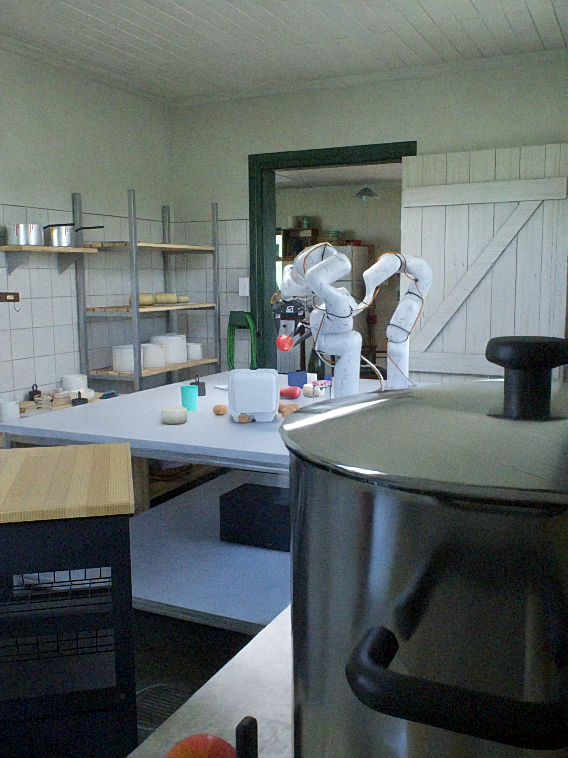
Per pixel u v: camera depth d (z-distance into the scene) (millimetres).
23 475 1798
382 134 4298
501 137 4027
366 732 302
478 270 4073
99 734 1649
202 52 3824
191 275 4954
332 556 309
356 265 9204
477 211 4054
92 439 2681
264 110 4587
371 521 289
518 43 3716
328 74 4264
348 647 306
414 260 3255
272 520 3136
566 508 252
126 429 2755
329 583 313
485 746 273
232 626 2537
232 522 3225
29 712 1602
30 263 3812
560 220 3855
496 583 263
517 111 3976
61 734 1630
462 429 304
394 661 289
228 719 799
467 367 4168
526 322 4002
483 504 258
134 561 3035
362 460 289
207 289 4916
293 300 3105
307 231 9926
